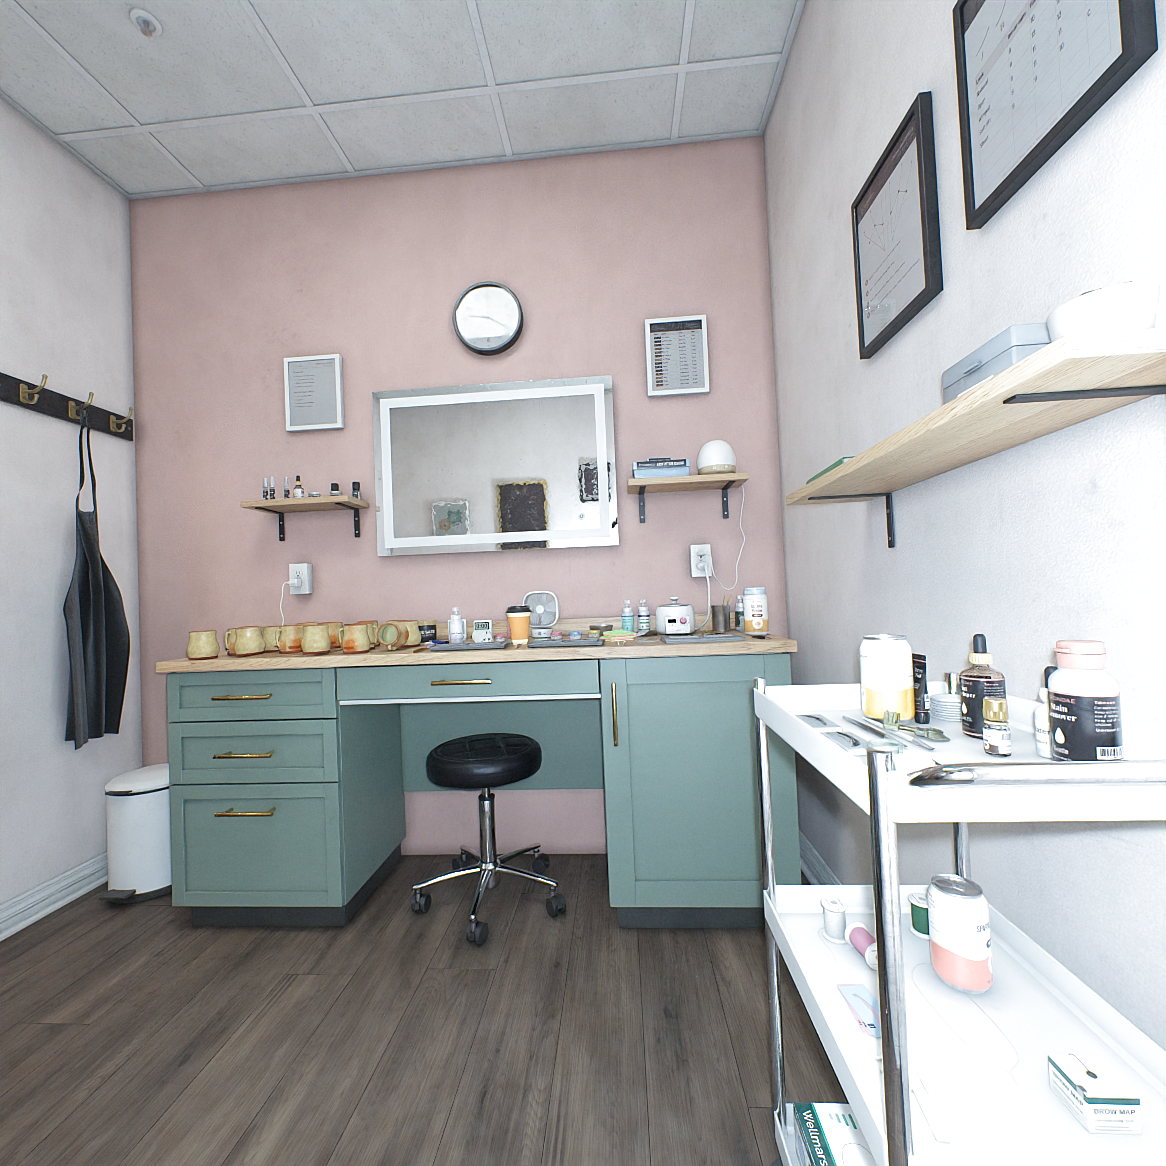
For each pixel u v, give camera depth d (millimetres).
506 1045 1126
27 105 1723
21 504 1695
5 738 1624
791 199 1684
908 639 1109
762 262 1938
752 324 1937
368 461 2035
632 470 1905
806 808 1789
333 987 1318
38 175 1789
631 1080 1033
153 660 2084
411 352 2030
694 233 1958
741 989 1256
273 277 2077
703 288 1952
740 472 1930
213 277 2095
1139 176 592
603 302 1979
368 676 1525
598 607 1959
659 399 1957
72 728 1799
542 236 2000
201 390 2090
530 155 1993
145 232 2120
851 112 1260
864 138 1204
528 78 1702
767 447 1925
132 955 1474
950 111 906
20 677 1671
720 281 1948
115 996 1318
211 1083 1065
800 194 1606
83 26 1499
